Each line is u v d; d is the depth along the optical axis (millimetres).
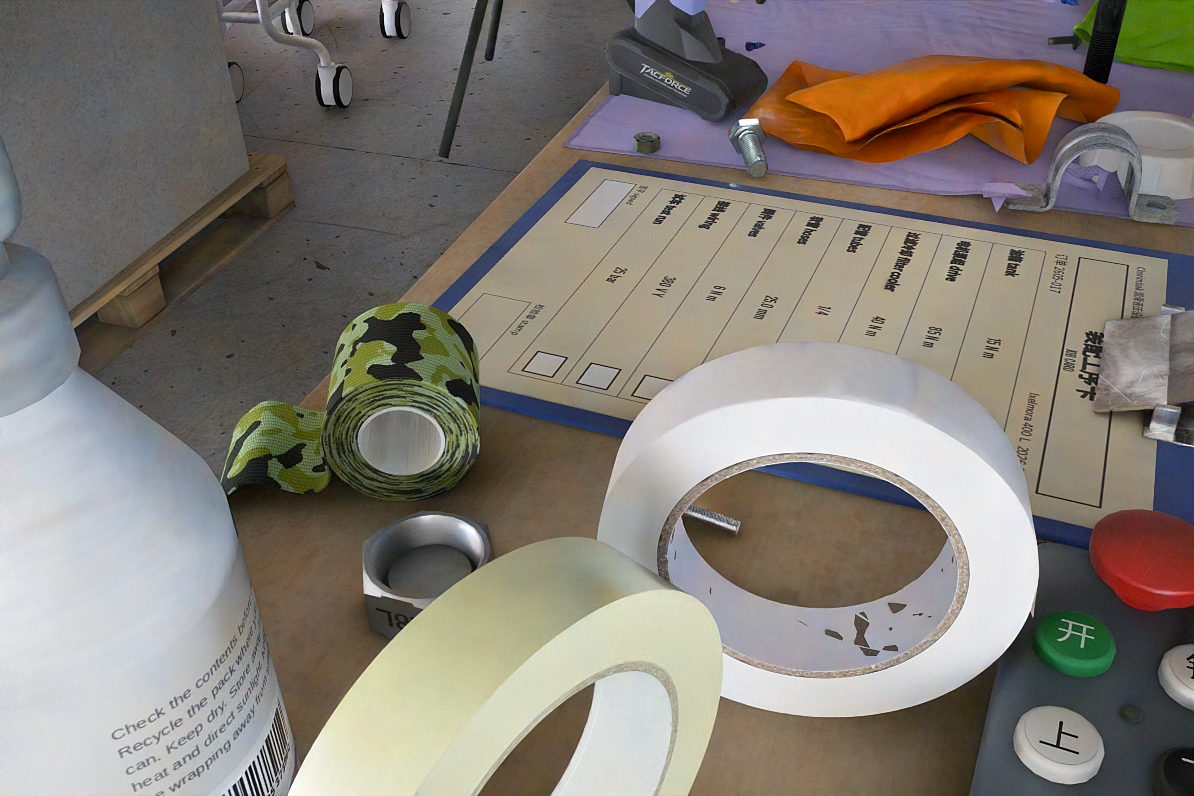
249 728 259
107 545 218
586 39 3368
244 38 3443
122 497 221
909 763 333
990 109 622
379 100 3023
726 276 551
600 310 529
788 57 795
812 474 433
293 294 2231
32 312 202
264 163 2433
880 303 529
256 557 408
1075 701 304
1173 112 704
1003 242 573
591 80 3104
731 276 551
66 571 213
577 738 342
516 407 472
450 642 221
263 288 2252
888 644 331
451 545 394
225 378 2005
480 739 215
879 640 335
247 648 254
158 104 2100
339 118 2931
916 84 661
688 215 603
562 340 510
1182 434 445
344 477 421
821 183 638
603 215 605
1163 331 488
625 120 713
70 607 214
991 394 470
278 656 371
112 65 1970
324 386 492
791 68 740
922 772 330
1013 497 287
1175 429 448
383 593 361
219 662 243
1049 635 316
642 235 586
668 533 315
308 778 217
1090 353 493
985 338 504
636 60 716
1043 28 831
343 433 410
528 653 218
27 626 211
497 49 3316
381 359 408
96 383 230
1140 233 584
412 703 215
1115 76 753
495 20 3086
